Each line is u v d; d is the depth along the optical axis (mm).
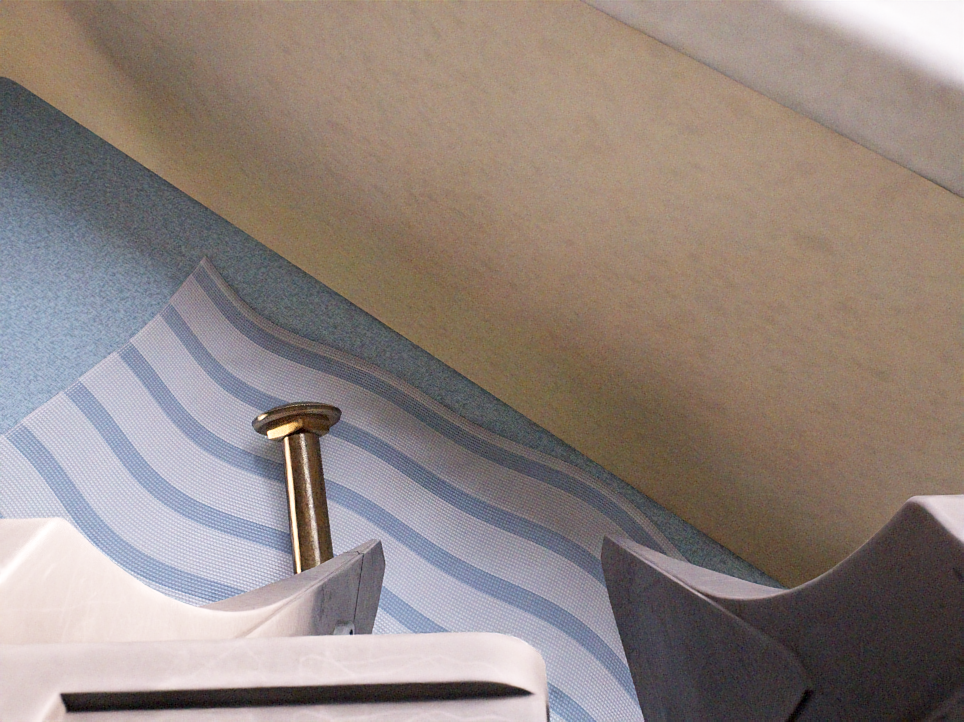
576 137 209
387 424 283
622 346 297
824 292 199
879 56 110
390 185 305
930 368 198
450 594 251
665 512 285
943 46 107
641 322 272
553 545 267
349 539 256
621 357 306
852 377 222
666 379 297
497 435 288
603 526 274
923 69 108
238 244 321
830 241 182
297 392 285
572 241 255
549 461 286
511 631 248
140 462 259
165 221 322
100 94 443
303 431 246
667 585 100
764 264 204
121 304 295
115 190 327
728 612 78
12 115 342
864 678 52
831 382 231
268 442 271
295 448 244
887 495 266
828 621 56
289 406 238
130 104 424
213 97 343
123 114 447
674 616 98
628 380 320
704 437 321
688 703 93
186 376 281
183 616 60
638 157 200
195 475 260
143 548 243
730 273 217
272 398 282
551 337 332
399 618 244
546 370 369
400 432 282
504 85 209
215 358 287
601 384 341
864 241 176
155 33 324
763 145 171
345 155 308
